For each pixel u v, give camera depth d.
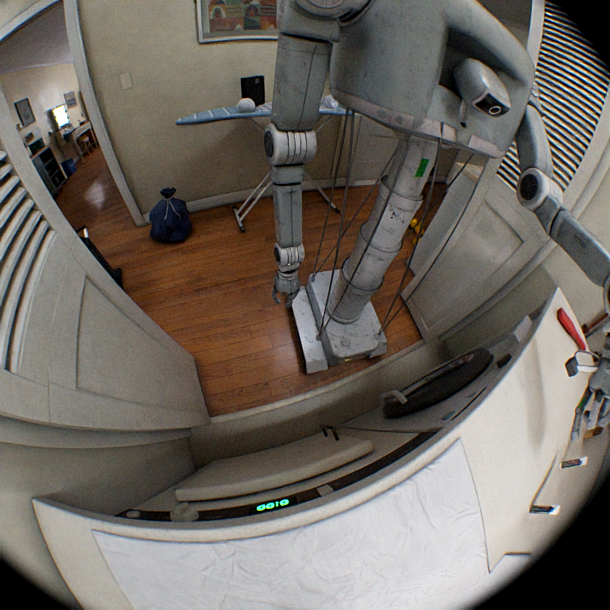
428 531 0.086
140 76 0.854
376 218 0.548
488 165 0.517
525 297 0.531
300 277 1.410
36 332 0.187
